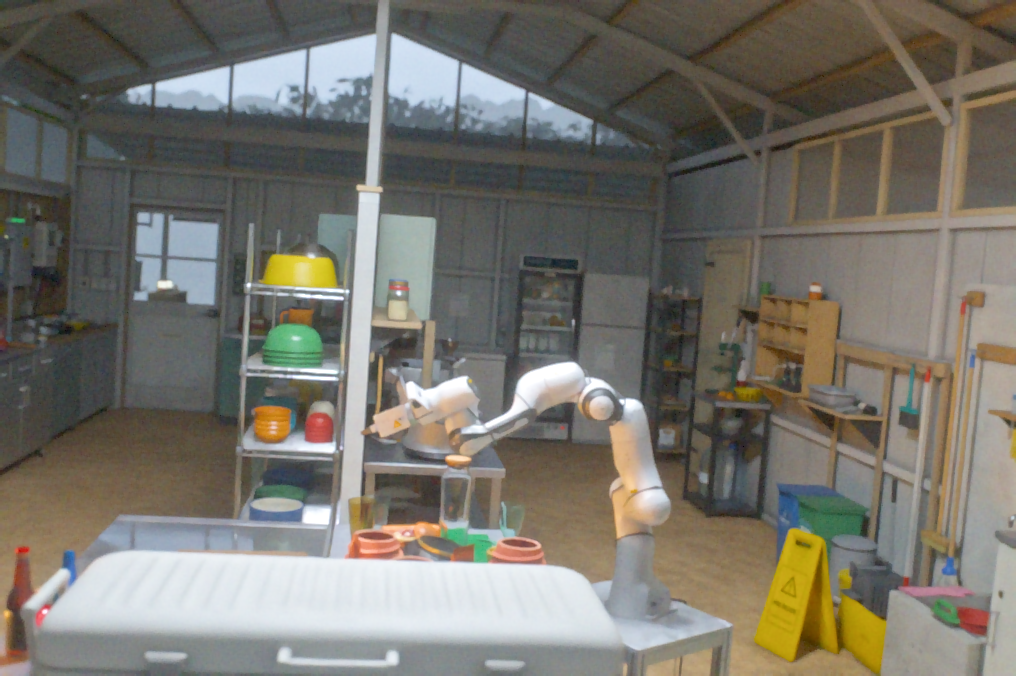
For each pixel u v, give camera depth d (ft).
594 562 19.891
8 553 17.678
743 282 26.252
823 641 15.985
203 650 5.132
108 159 32.422
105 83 32.111
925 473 17.425
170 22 28.438
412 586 5.944
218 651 5.143
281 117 33.442
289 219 33.382
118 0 23.387
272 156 40.665
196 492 23.022
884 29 16.732
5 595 15.652
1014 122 18.354
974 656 12.704
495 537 10.663
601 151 35.917
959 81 16.964
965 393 16.201
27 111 27.707
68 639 5.043
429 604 5.698
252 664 5.171
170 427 30.595
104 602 5.304
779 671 14.964
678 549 21.256
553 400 9.190
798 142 26.068
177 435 29.449
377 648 5.259
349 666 5.081
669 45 25.457
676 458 31.463
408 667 5.282
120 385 32.918
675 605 9.744
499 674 5.275
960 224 16.718
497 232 34.340
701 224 30.974
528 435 32.879
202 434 29.889
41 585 16.231
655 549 21.133
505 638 5.387
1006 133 20.621
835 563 18.176
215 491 23.250
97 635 5.072
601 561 19.993
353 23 32.999
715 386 28.029
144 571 5.868
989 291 15.725
